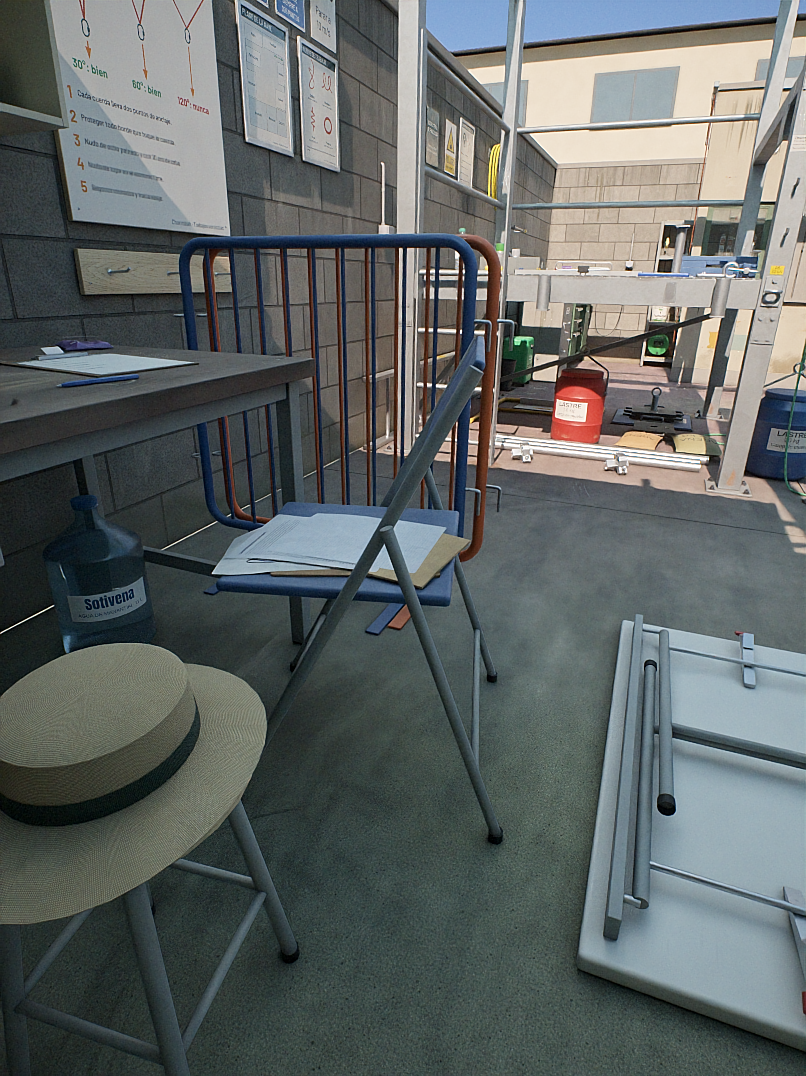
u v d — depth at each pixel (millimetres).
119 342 1854
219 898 947
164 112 1839
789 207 2423
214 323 1791
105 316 1792
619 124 4113
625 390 5645
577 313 6549
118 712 547
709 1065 747
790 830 1040
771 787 1130
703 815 1069
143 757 540
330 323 2992
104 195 1698
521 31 2507
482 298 3022
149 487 2065
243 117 2181
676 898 921
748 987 801
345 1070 739
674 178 6756
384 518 870
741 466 2829
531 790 1163
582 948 850
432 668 927
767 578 2031
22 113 1242
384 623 1711
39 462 829
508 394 5317
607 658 1581
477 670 1278
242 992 820
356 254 3119
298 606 1570
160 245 1938
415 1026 785
